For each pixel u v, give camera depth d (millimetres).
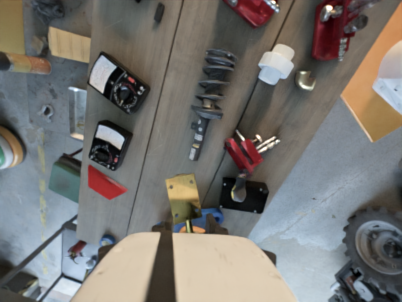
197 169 491
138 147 488
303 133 420
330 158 1234
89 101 455
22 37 771
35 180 1650
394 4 316
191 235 118
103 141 453
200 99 399
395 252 1088
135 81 392
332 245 1514
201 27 365
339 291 1308
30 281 2219
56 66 709
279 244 1582
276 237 1556
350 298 1233
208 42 373
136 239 107
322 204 1378
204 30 366
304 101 394
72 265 1579
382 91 486
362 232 1271
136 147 489
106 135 453
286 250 1598
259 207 471
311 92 385
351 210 1366
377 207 1229
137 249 92
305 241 1533
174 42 381
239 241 113
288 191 1371
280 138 431
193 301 56
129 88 401
